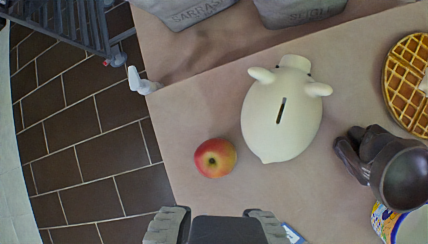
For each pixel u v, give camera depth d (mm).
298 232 364
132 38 1658
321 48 374
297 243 359
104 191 1638
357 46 358
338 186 353
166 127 436
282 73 300
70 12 1186
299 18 448
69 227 1719
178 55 561
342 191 351
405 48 320
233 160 360
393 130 335
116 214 1602
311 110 285
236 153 400
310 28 486
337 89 364
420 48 317
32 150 1880
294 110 281
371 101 348
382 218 289
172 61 564
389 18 344
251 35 519
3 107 2058
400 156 194
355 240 337
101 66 1714
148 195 1543
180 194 421
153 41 581
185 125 427
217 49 537
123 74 1654
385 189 196
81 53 1783
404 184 196
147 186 1549
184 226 144
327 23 476
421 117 313
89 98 1724
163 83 566
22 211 1900
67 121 1773
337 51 367
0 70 2129
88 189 1679
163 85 561
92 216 1658
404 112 322
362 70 355
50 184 1795
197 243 63
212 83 419
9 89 2044
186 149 423
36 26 935
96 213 1649
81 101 1744
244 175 394
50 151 1811
